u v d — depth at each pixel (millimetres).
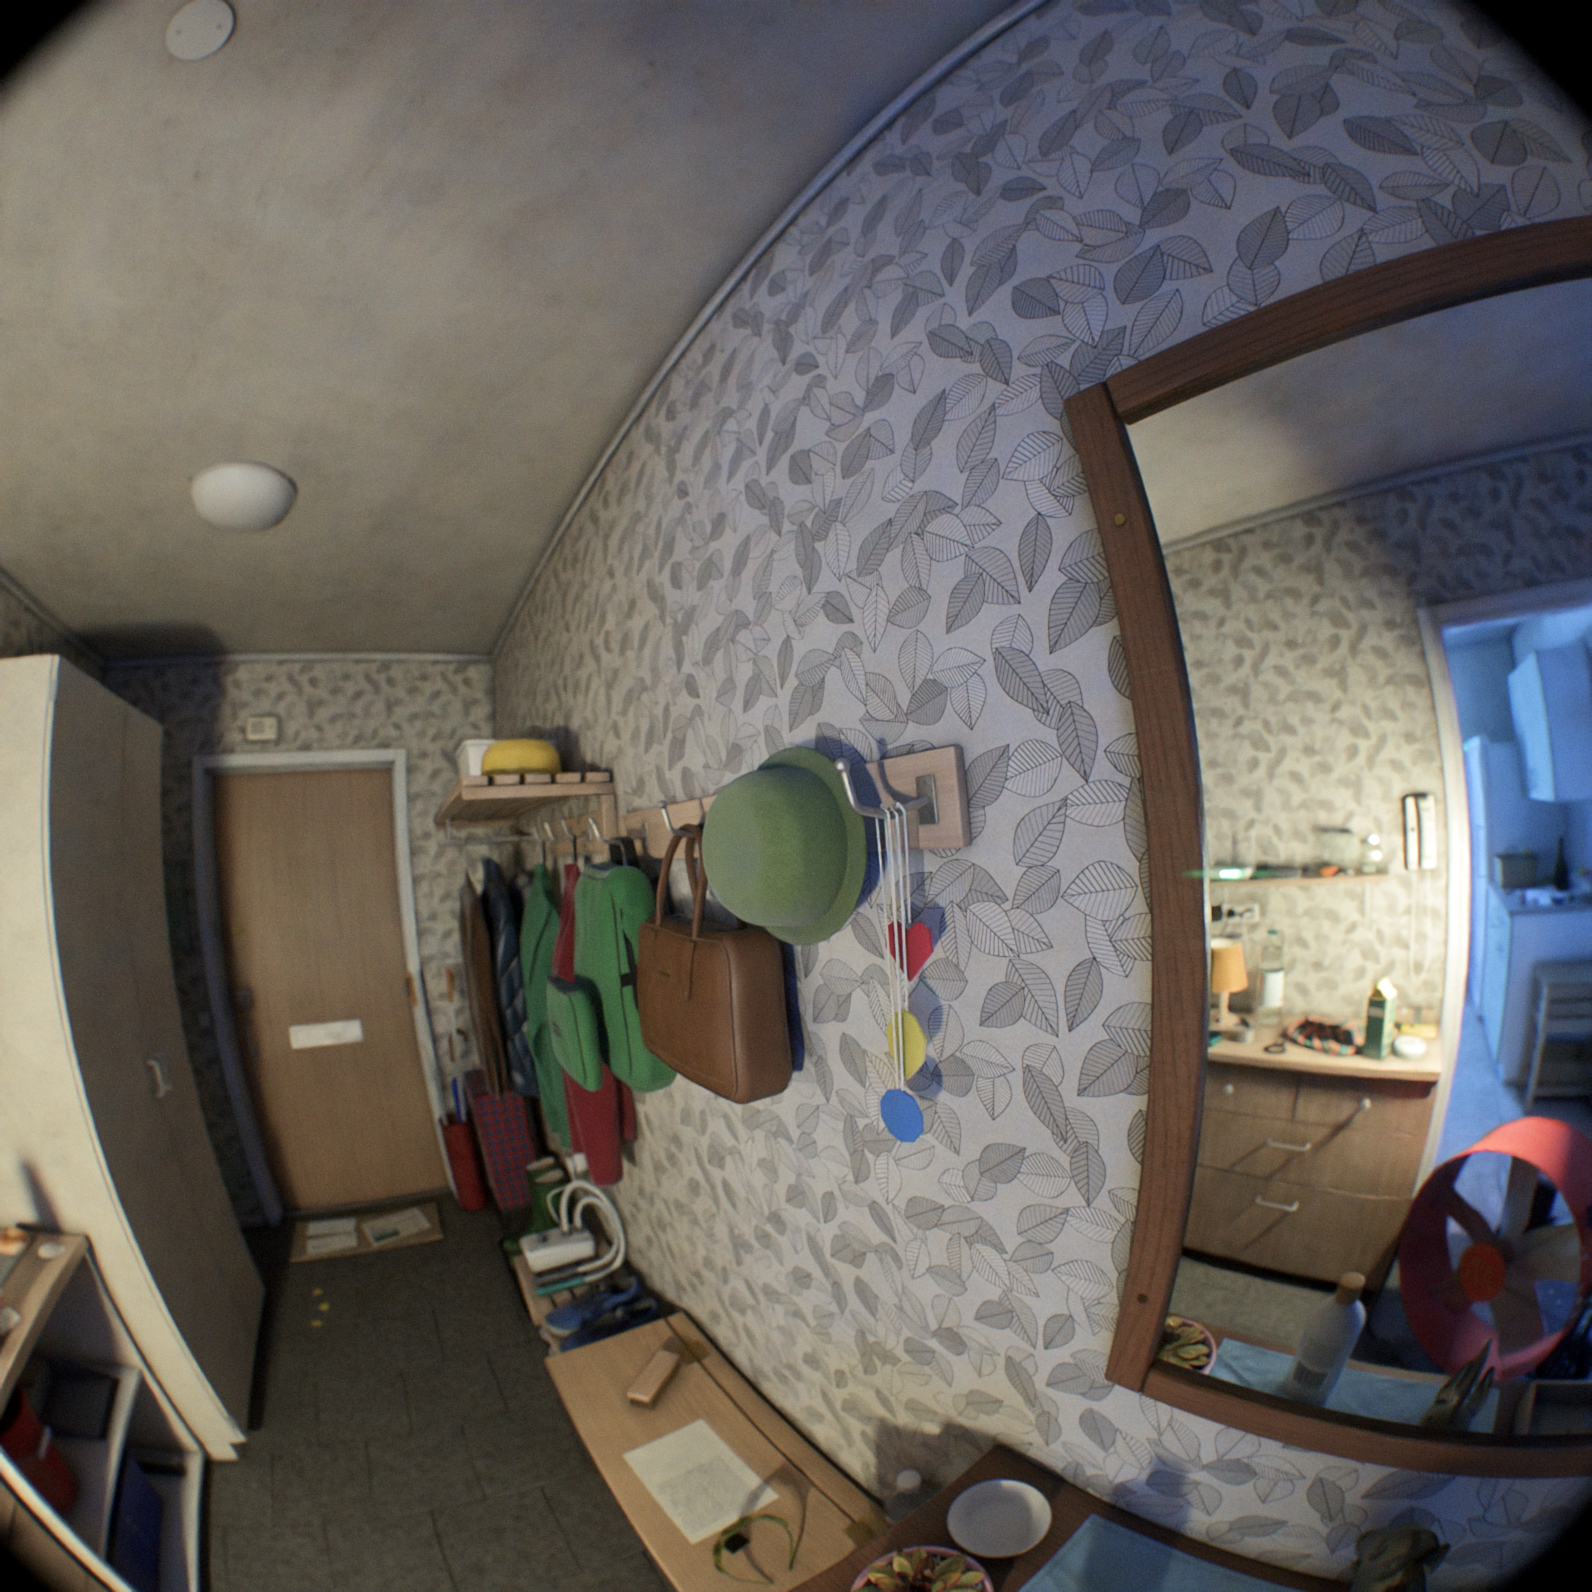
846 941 675
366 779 2390
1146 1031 390
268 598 1612
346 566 1567
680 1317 1163
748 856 559
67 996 705
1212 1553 199
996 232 415
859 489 616
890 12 311
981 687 509
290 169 359
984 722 509
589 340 919
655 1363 965
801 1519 585
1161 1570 206
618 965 937
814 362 660
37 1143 565
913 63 391
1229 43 146
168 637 1623
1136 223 305
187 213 326
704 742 929
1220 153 220
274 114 258
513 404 1060
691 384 939
